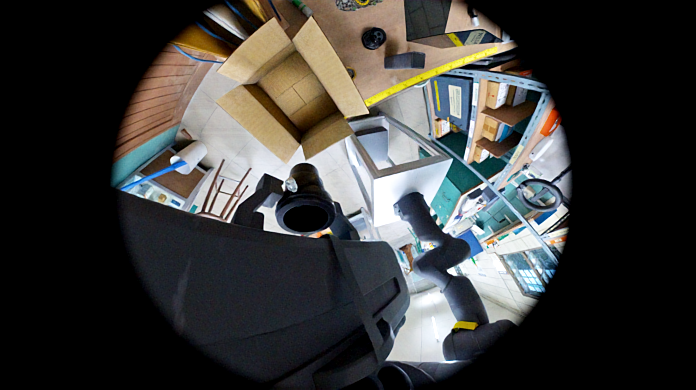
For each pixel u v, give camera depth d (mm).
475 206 996
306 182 96
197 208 1429
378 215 695
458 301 250
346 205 1975
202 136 805
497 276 1184
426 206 555
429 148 555
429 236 451
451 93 623
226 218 913
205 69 452
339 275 58
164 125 481
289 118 258
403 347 1297
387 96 257
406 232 3834
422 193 617
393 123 836
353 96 171
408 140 1275
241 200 1496
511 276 877
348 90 164
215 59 447
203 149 850
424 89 824
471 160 830
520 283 747
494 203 948
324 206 84
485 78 338
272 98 217
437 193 1389
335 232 118
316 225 102
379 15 126
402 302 75
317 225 102
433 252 413
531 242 594
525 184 327
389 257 110
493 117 440
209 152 931
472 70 369
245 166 1155
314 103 244
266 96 205
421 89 870
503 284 1040
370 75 218
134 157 352
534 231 362
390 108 992
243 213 50
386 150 1036
